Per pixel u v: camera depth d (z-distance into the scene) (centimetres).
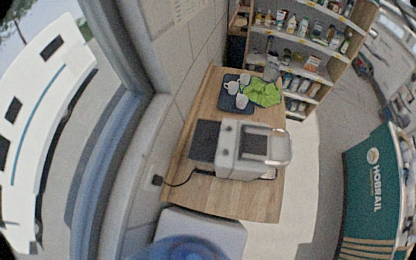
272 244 99.6
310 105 144.7
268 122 65.8
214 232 37.5
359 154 101.9
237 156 33.6
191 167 56.8
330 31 67.7
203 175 55.0
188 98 59.7
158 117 39.7
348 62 70.9
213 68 87.4
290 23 73.7
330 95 190.6
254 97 71.2
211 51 80.5
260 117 67.3
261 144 35.1
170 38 33.2
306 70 105.2
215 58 96.9
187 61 49.3
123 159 33.5
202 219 42.3
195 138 39.1
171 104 45.2
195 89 66.7
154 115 40.1
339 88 200.8
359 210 74.1
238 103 65.9
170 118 46.2
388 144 57.7
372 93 200.2
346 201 101.5
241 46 132.6
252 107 69.4
